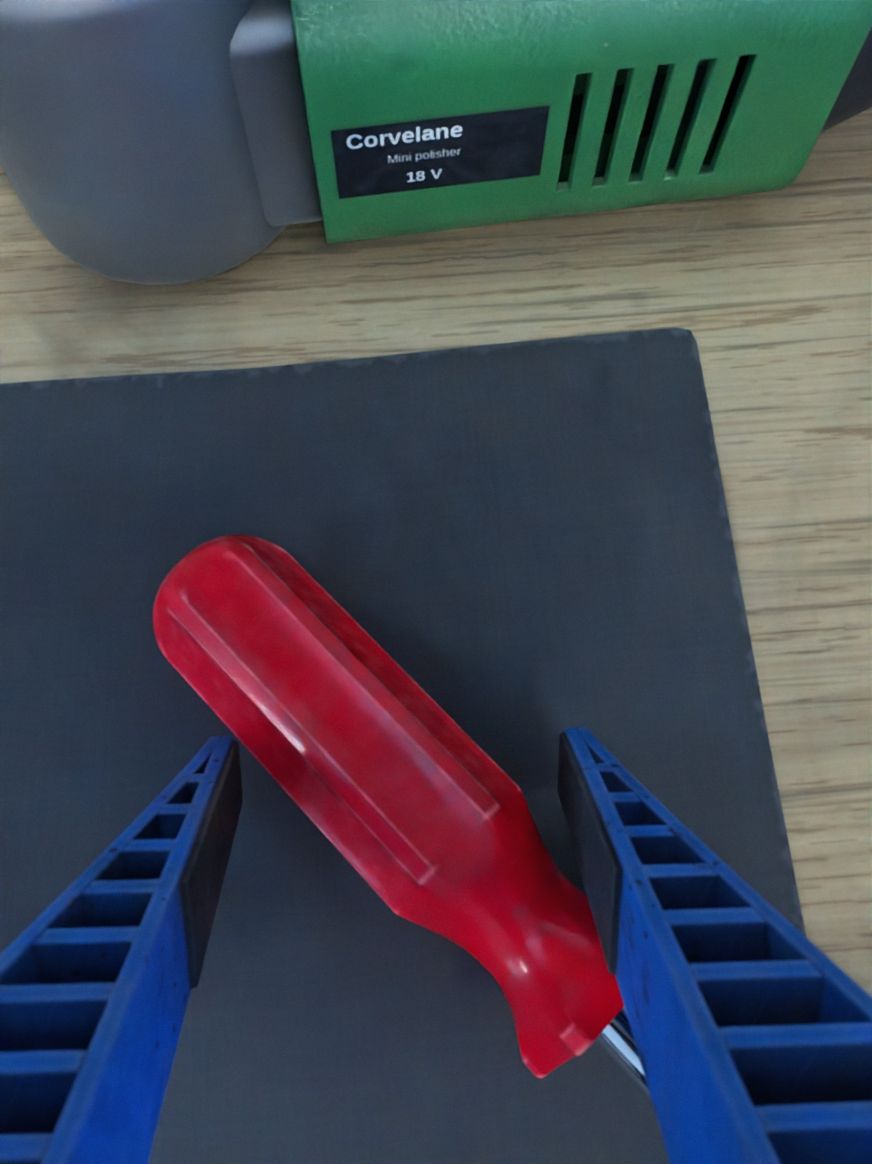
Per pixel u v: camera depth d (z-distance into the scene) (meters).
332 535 0.203
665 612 0.196
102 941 0.116
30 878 0.179
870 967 0.173
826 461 0.208
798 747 0.187
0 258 0.230
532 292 0.224
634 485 0.206
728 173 0.209
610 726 0.188
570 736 0.171
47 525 0.204
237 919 0.176
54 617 0.197
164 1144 0.164
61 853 0.181
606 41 0.173
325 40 0.167
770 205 0.232
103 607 0.198
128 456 0.210
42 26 0.153
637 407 0.212
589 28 0.171
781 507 0.204
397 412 0.213
